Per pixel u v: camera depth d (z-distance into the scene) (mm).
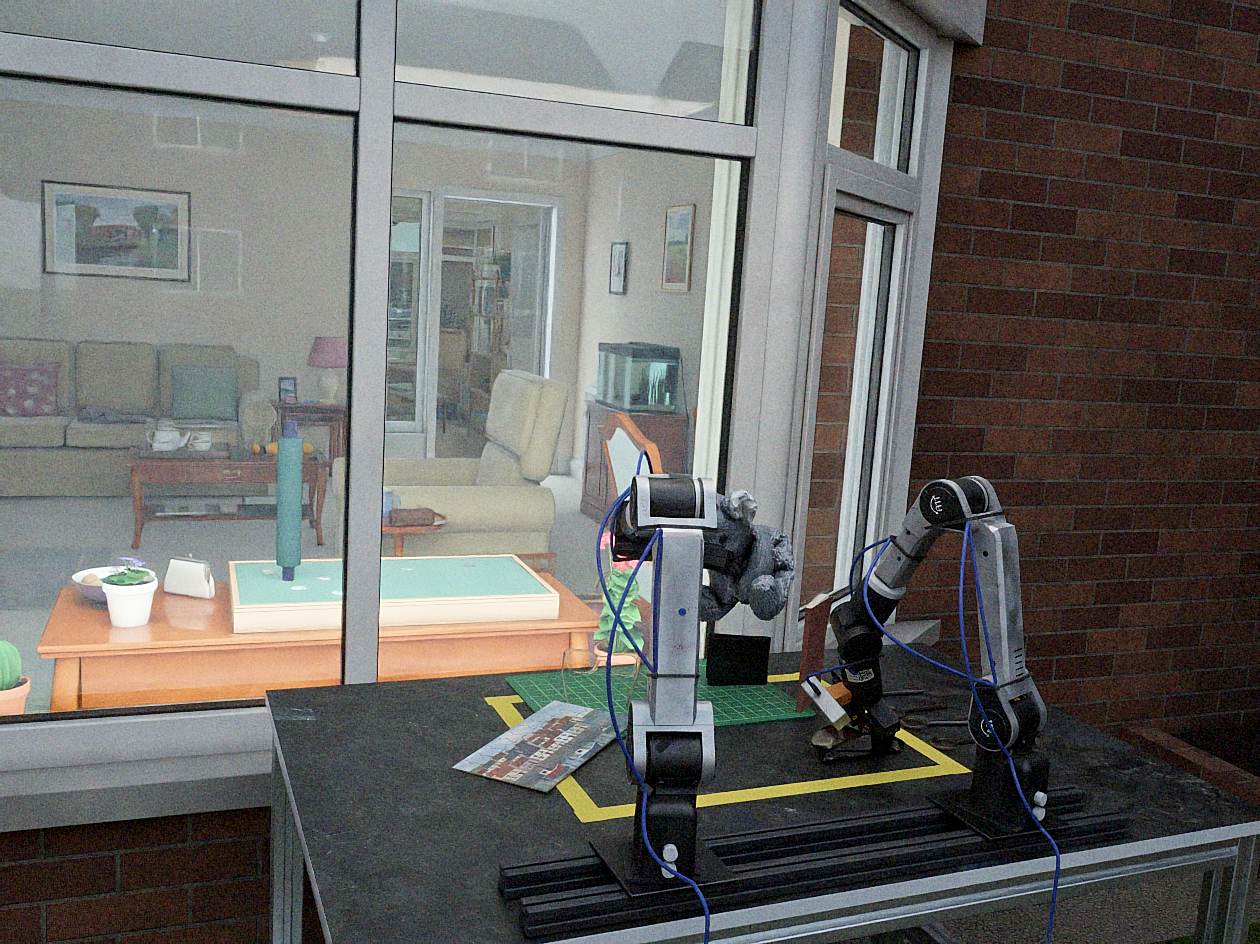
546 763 1601
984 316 3032
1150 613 3425
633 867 1253
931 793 1594
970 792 1475
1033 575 3240
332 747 1621
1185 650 3503
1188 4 3099
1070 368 3163
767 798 1544
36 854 1842
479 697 1855
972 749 1765
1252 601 3572
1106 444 3255
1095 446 3242
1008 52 2922
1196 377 3334
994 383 3080
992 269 3016
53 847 1850
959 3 2688
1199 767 3177
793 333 2229
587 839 1396
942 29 2749
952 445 3065
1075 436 3210
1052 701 3345
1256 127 3256
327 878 1267
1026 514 3194
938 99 2847
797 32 2131
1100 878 1487
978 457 3102
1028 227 3035
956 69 2876
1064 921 2722
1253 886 1607
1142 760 1764
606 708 1833
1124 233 3152
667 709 1246
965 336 3021
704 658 2131
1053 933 2665
